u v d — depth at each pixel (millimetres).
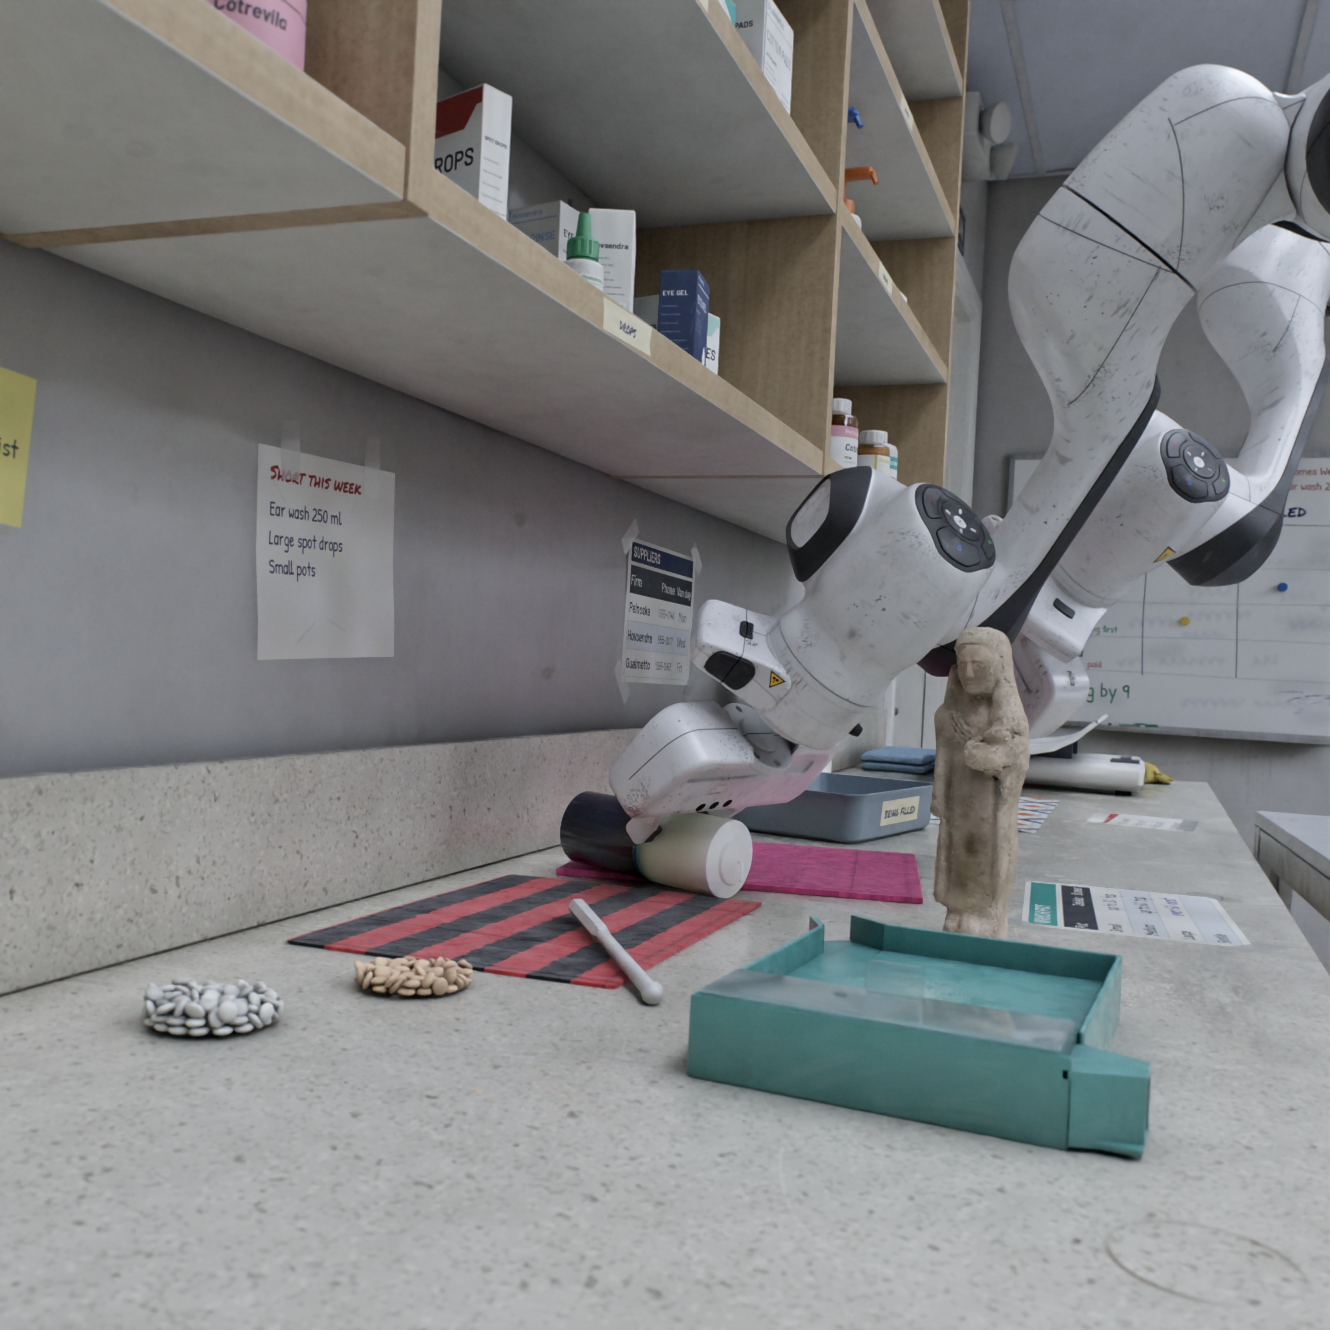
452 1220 384
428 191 533
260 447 778
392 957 703
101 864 645
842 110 1189
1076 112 3330
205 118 448
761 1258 370
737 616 889
